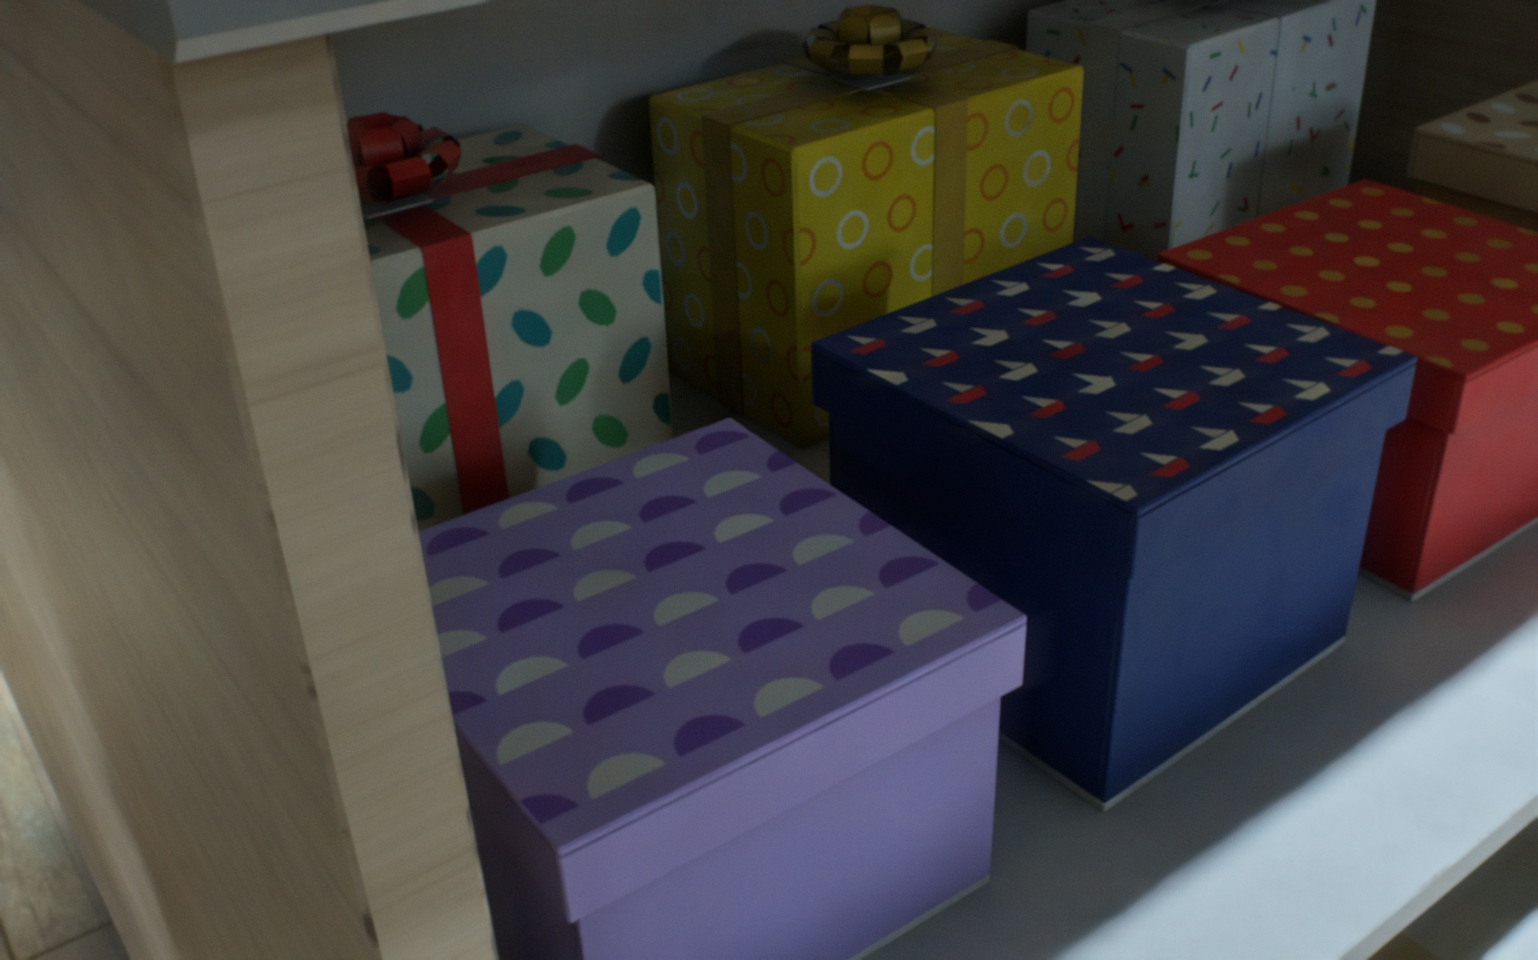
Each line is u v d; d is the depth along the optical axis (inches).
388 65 28.03
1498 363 22.93
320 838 8.30
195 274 6.32
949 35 33.47
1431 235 27.30
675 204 30.63
